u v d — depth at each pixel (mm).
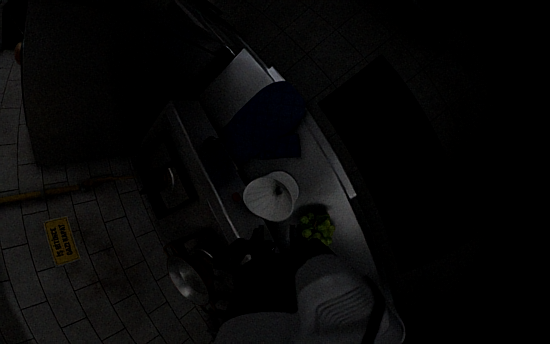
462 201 441
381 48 739
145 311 478
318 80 1066
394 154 784
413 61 613
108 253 526
